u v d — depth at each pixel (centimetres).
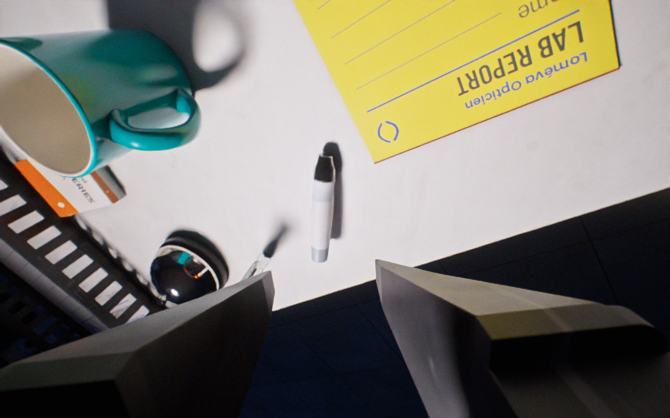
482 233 25.6
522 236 107.0
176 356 6.6
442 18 18.5
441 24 18.6
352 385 189.9
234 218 32.6
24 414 5.2
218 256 36.7
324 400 210.1
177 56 24.2
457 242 26.7
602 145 19.9
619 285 106.9
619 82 18.0
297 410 230.1
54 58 17.2
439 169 23.7
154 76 22.0
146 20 23.7
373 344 162.3
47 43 17.6
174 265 33.7
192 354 7.2
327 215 26.5
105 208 37.7
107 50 19.8
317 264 32.8
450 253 27.5
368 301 145.9
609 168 20.5
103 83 18.8
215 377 8.1
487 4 17.6
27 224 42.6
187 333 7.0
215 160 29.1
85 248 41.2
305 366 193.1
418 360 8.9
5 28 27.7
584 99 18.9
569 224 100.3
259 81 23.9
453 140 22.3
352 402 201.1
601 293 110.3
